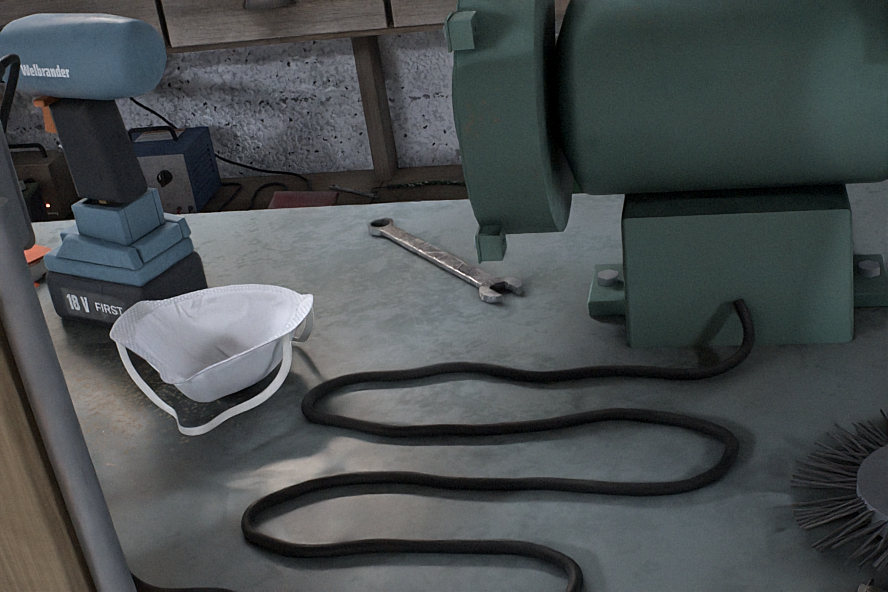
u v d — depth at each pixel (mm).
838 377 772
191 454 795
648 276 826
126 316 872
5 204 503
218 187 3015
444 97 2946
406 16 2212
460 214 1074
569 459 736
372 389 837
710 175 792
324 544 683
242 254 1061
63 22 868
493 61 760
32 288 521
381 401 822
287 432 803
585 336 861
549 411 784
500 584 645
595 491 699
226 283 1014
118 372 905
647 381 800
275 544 690
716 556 641
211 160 2981
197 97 3058
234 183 3043
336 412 817
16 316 519
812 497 672
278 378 832
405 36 2886
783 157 769
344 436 790
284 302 878
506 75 757
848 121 745
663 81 760
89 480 563
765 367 795
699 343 828
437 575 659
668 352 828
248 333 896
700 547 649
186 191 2866
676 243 818
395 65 2926
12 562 576
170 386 876
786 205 807
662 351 830
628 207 837
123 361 852
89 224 939
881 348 795
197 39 2304
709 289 820
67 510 578
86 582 592
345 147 3049
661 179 800
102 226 932
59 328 982
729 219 807
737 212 807
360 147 3043
